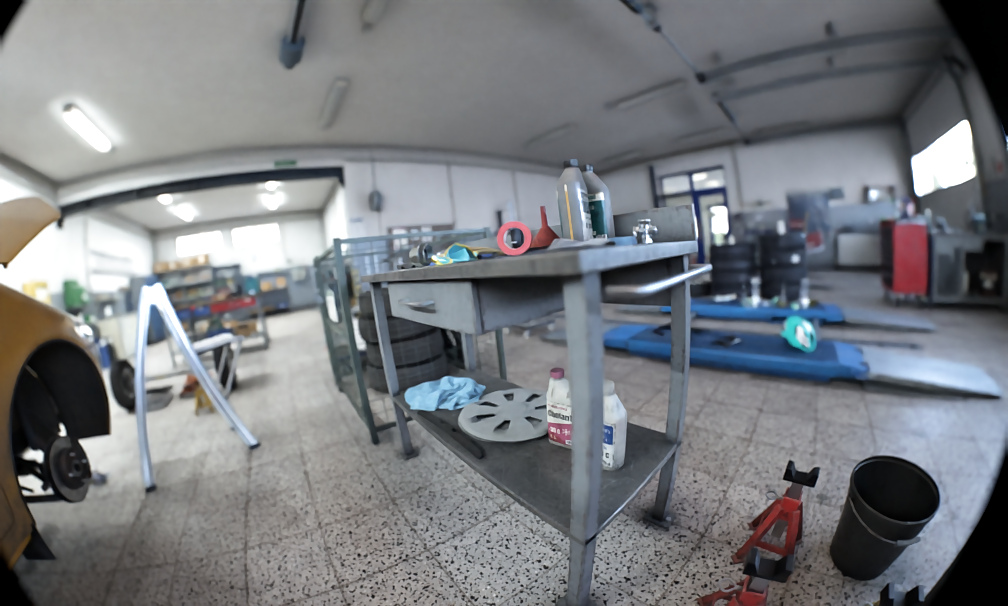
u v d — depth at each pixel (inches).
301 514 36.33
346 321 54.47
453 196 263.17
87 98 50.51
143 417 36.30
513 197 301.79
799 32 67.94
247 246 335.16
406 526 35.29
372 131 190.87
